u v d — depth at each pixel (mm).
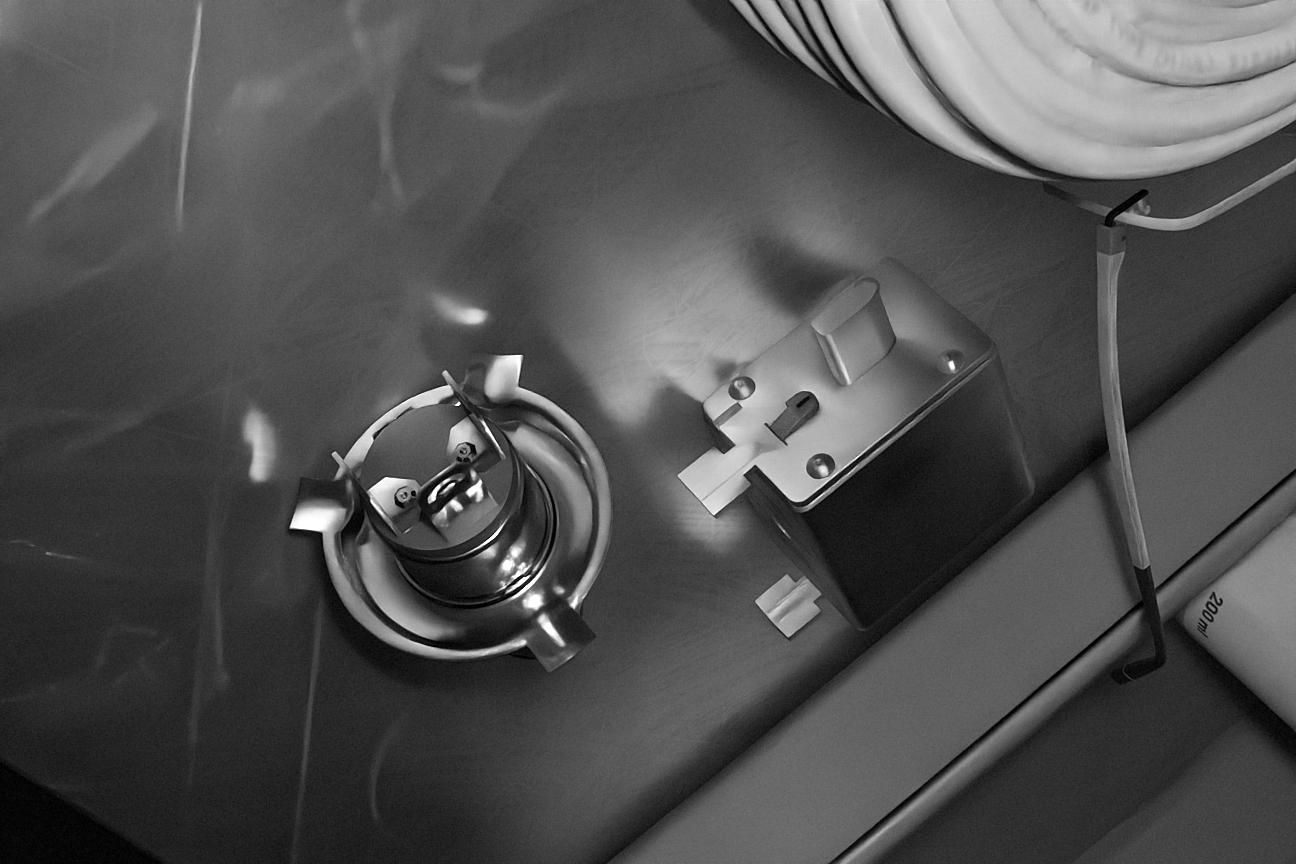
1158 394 391
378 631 242
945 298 319
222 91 206
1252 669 402
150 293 218
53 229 205
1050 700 348
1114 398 293
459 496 218
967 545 320
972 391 287
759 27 212
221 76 205
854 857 342
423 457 232
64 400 221
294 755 293
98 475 232
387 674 294
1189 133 224
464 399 215
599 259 261
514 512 231
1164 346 379
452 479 214
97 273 212
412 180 231
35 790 1574
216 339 229
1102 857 557
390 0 212
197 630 261
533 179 243
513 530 233
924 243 305
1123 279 351
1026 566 376
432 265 243
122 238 211
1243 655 403
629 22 235
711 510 284
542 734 333
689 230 268
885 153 283
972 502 310
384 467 232
